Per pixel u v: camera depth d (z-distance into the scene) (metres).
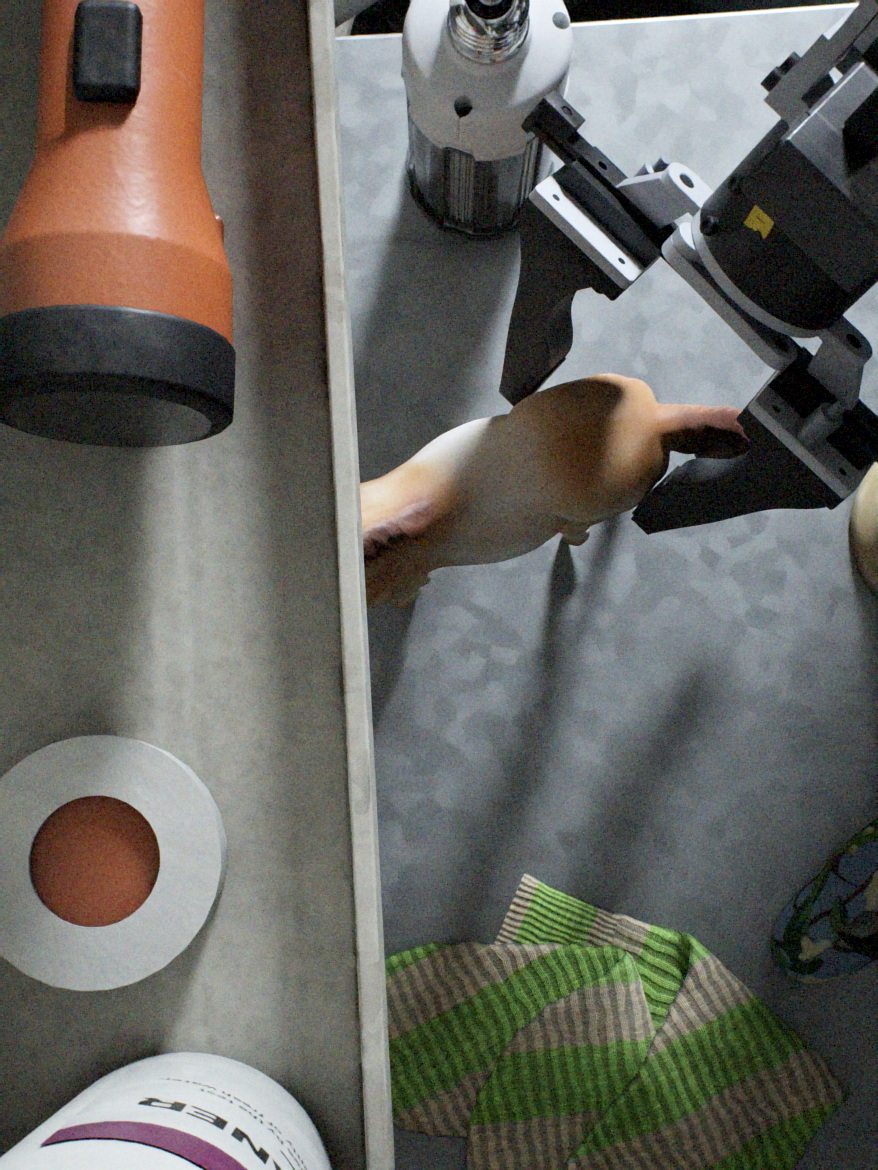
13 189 0.444
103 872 0.415
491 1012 0.739
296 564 0.434
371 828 0.411
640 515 0.665
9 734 0.430
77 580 0.434
